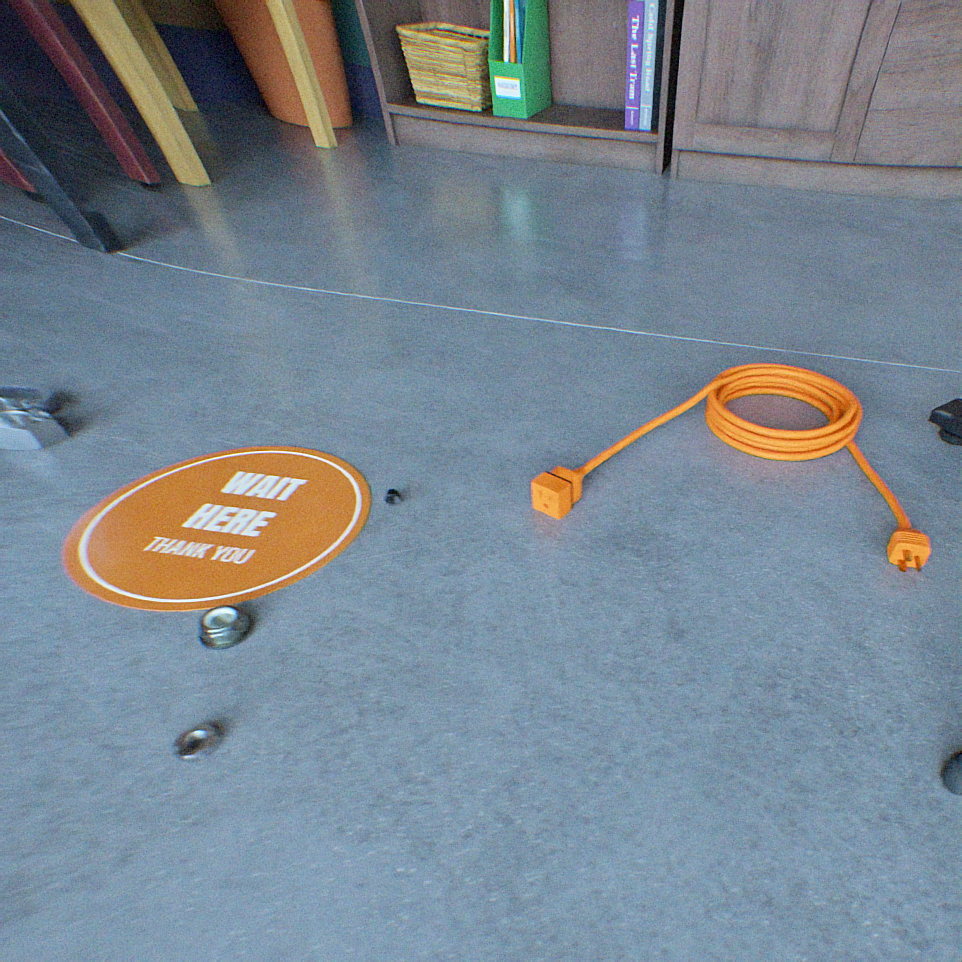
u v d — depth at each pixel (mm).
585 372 911
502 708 495
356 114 2138
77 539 613
